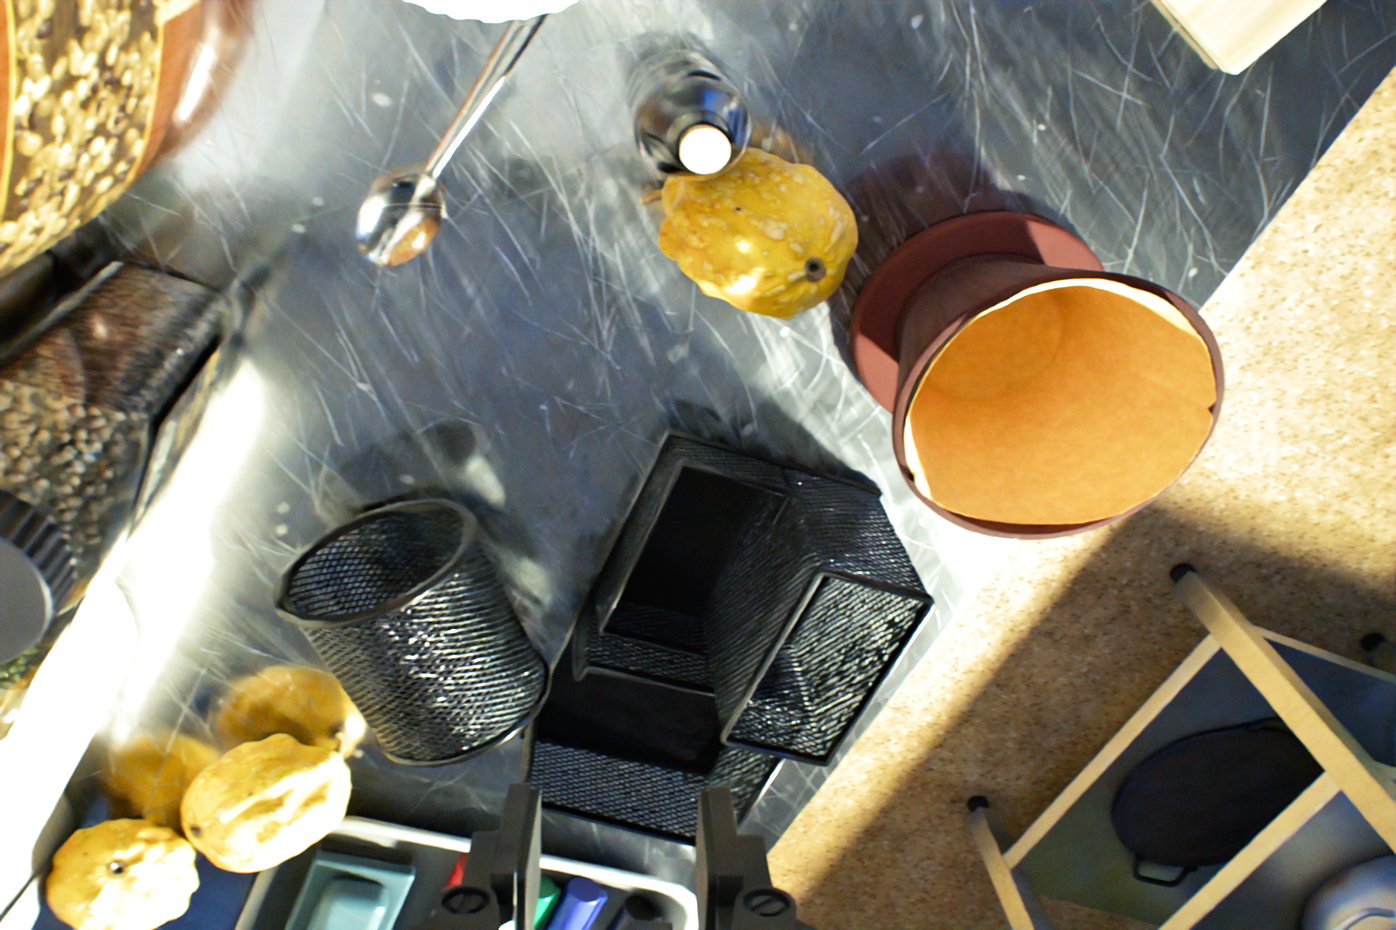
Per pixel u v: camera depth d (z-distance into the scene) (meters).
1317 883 1.417
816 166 0.477
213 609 0.566
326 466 0.531
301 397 0.513
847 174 0.480
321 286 0.488
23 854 0.458
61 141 0.340
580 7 0.440
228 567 0.554
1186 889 1.833
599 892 0.667
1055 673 1.808
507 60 0.442
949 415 0.504
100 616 0.533
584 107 0.459
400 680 0.490
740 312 0.507
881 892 2.037
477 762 0.629
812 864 1.987
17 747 0.453
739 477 0.509
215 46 0.437
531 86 0.453
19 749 0.454
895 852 1.987
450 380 0.514
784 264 0.427
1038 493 0.475
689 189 0.431
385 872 0.637
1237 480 1.649
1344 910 1.352
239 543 0.548
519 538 0.558
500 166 0.468
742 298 0.438
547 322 0.503
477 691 0.505
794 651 0.585
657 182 0.476
